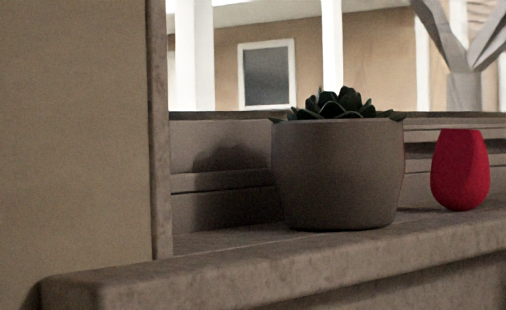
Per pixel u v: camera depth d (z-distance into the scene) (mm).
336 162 571
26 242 422
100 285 399
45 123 429
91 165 449
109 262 457
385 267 546
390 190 587
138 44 470
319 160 573
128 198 466
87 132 447
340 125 571
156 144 475
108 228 456
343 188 573
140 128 471
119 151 461
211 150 631
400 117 587
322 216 580
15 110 418
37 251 426
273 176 604
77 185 443
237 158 649
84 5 445
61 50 436
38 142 427
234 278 454
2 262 412
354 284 528
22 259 420
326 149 572
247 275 461
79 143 444
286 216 602
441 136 702
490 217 646
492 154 888
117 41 460
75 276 420
